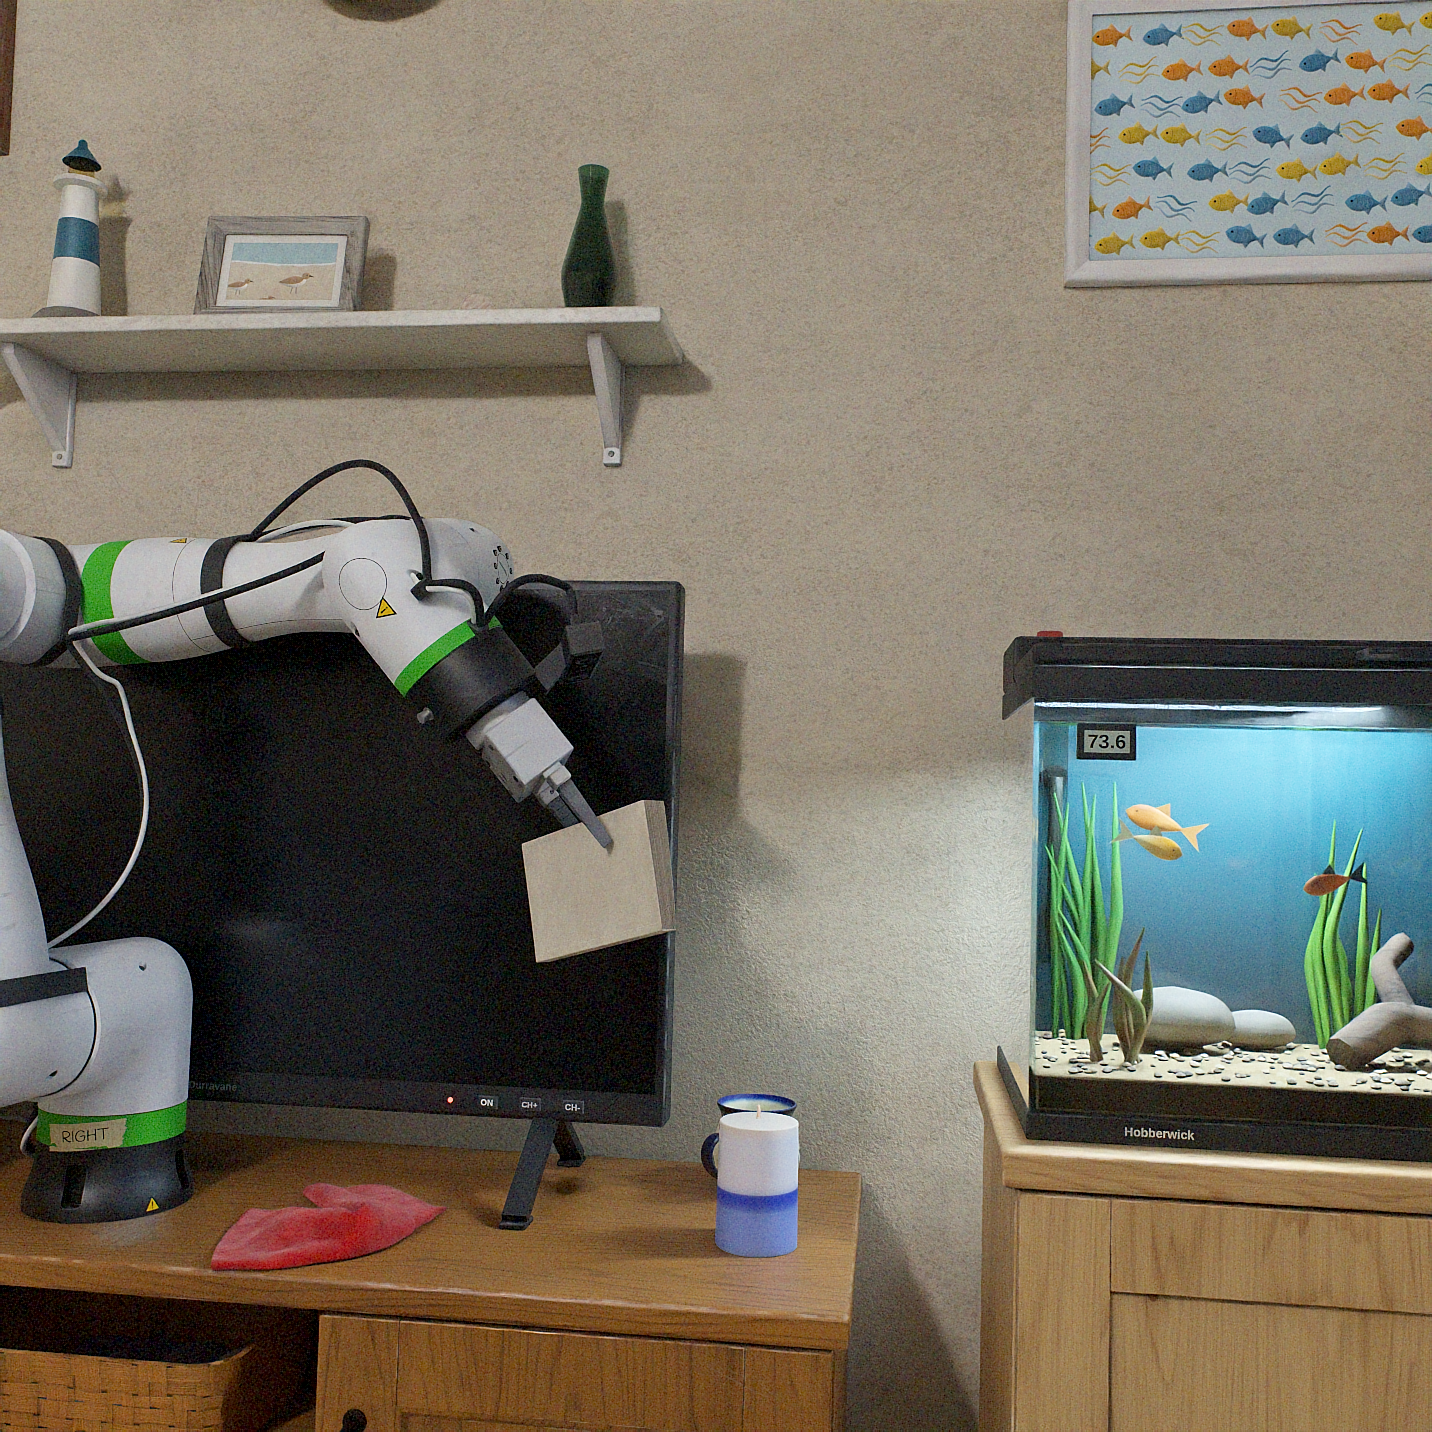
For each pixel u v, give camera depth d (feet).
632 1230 4.248
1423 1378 3.398
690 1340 3.652
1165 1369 3.476
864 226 5.262
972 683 5.106
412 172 5.509
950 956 5.056
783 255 5.295
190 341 5.186
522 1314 3.685
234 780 4.802
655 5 5.422
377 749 4.743
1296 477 5.002
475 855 4.676
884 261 5.244
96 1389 4.042
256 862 4.774
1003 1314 3.841
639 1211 4.444
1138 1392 3.481
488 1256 3.973
